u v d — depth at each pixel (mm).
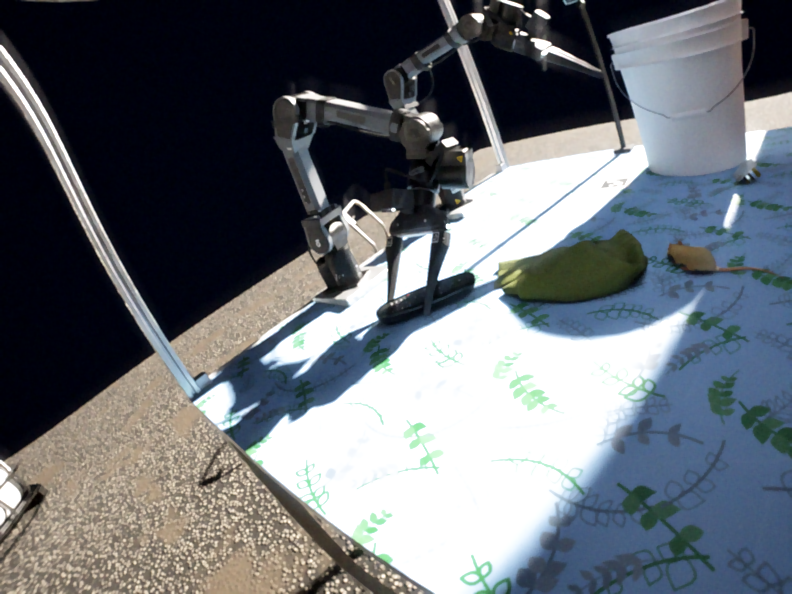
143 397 3384
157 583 1378
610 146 4965
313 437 519
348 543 1349
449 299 700
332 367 669
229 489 1842
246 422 611
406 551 321
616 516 272
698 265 483
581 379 427
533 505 316
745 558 201
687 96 702
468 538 312
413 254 1024
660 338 425
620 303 516
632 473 300
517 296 644
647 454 308
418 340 643
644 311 479
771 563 195
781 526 207
